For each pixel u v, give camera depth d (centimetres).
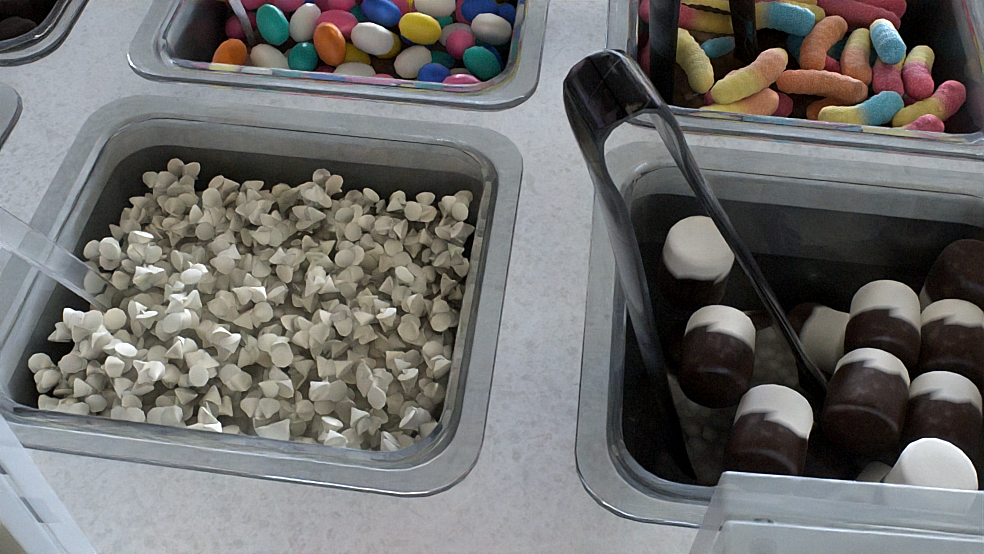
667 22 41.9
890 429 33.7
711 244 37.6
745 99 43.2
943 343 35.7
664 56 43.5
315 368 36.0
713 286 38.0
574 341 34.1
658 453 38.8
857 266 60.3
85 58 42.8
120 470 30.8
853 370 35.0
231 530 29.7
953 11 53.3
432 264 38.9
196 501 30.2
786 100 45.3
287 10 47.2
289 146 41.0
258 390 34.7
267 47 45.6
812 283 59.4
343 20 46.0
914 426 34.0
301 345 35.4
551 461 31.3
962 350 35.4
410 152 40.5
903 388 34.7
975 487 31.6
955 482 31.6
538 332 34.3
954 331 35.9
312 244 38.7
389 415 35.3
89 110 40.8
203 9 48.8
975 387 34.8
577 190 38.4
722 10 51.2
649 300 28.1
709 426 39.5
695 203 40.8
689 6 51.4
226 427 33.7
